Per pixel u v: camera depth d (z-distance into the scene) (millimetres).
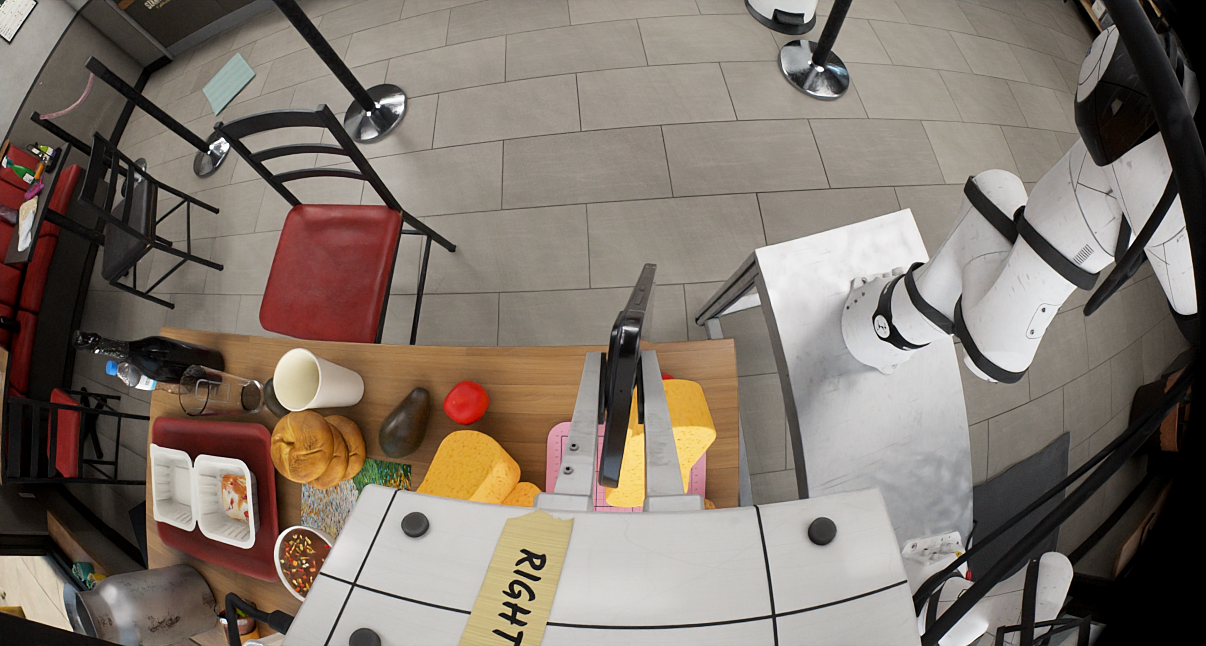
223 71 2534
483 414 593
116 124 2796
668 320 1257
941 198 1063
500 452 488
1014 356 202
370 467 604
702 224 1329
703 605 52
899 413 490
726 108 1449
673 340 1231
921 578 302
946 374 474
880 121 1239
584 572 65
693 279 1277
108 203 1273
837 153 1260
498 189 1586
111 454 1690
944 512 380
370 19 2232
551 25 1828
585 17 1794
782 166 1311
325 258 1112
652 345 564
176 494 668
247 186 2008
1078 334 592
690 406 372
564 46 1759
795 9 1393
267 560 579
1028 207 186
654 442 115
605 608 57
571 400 568
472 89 1802
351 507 587
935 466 424
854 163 1227
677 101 1515
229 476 652
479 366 621
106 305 2109
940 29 1251
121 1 2322
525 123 1661
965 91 1126
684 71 1555
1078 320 609
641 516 73
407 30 2090
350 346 690
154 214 1570
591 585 62
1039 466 532
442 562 71
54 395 1357
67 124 2314
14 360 1639
